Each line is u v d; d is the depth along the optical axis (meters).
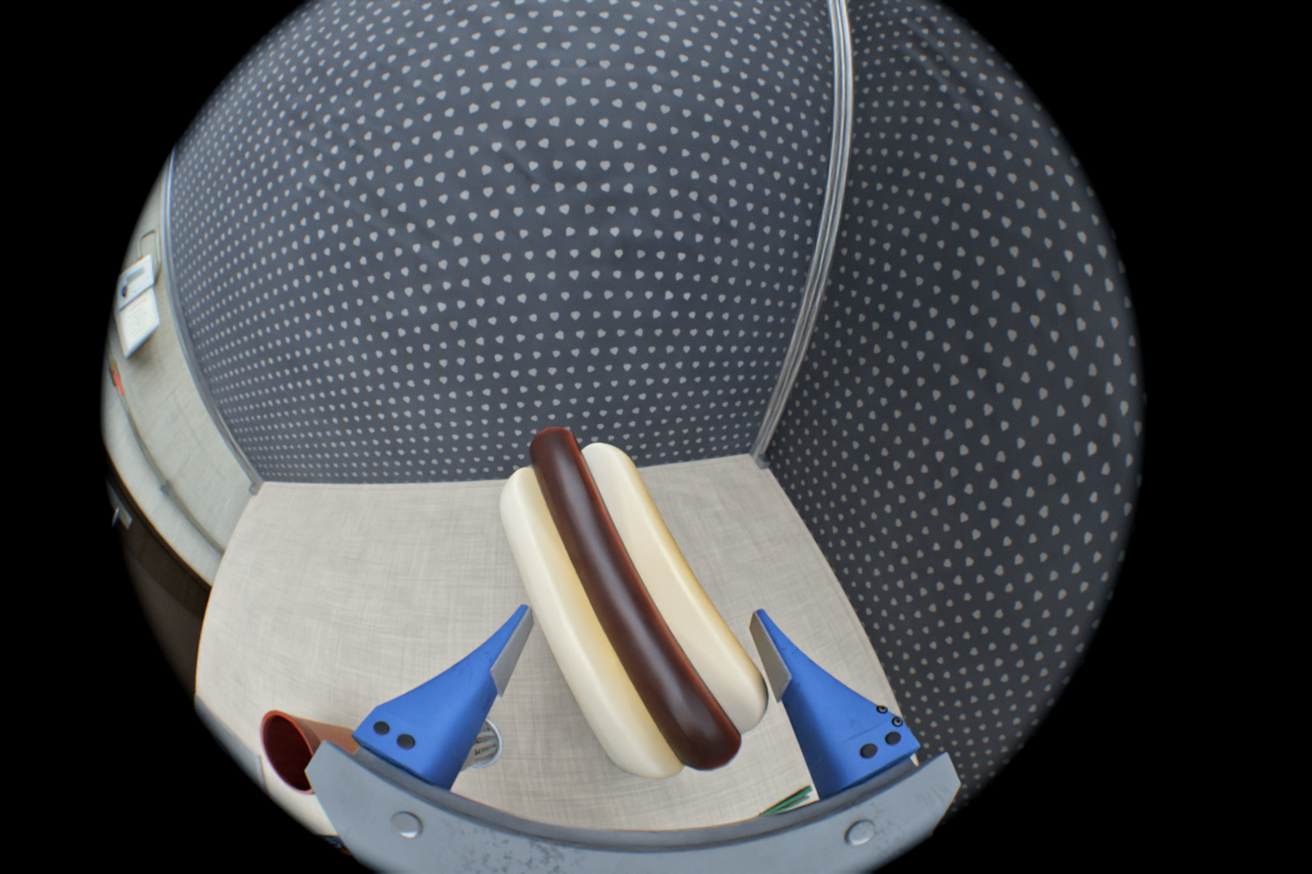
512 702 0.192
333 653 0.171
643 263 0.279
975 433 0.143
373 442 0.334
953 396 0.165
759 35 0.127
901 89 0.095
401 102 0.129
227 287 0.141
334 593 0.229
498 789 0.114
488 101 0.156
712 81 0.169
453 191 0.201
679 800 0.118
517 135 0.184
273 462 0.304
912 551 0.199
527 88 0.156
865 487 0.271
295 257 0.175
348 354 0.259
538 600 0.094
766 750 0.151
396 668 0.188
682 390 0.382
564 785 0.130
